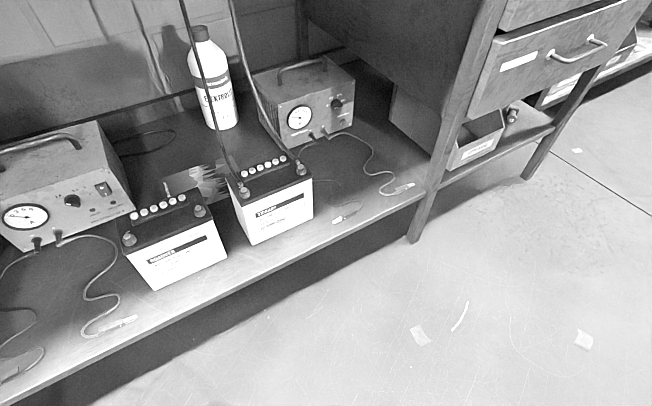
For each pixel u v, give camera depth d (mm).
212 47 774
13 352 543
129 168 814
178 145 868
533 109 972
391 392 682
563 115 891
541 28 548
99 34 787
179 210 567
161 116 938
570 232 936
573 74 708
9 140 802
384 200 749
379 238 924
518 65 576
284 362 718
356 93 1024
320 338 751
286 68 772
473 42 520
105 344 550
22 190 586
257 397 676
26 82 777
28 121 828
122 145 868
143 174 801
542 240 919
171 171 807
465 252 895
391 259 881
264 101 819
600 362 720
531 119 942
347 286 832
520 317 781
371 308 796
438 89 635
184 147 863
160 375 702
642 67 1514
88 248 668
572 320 777
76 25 756
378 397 676
